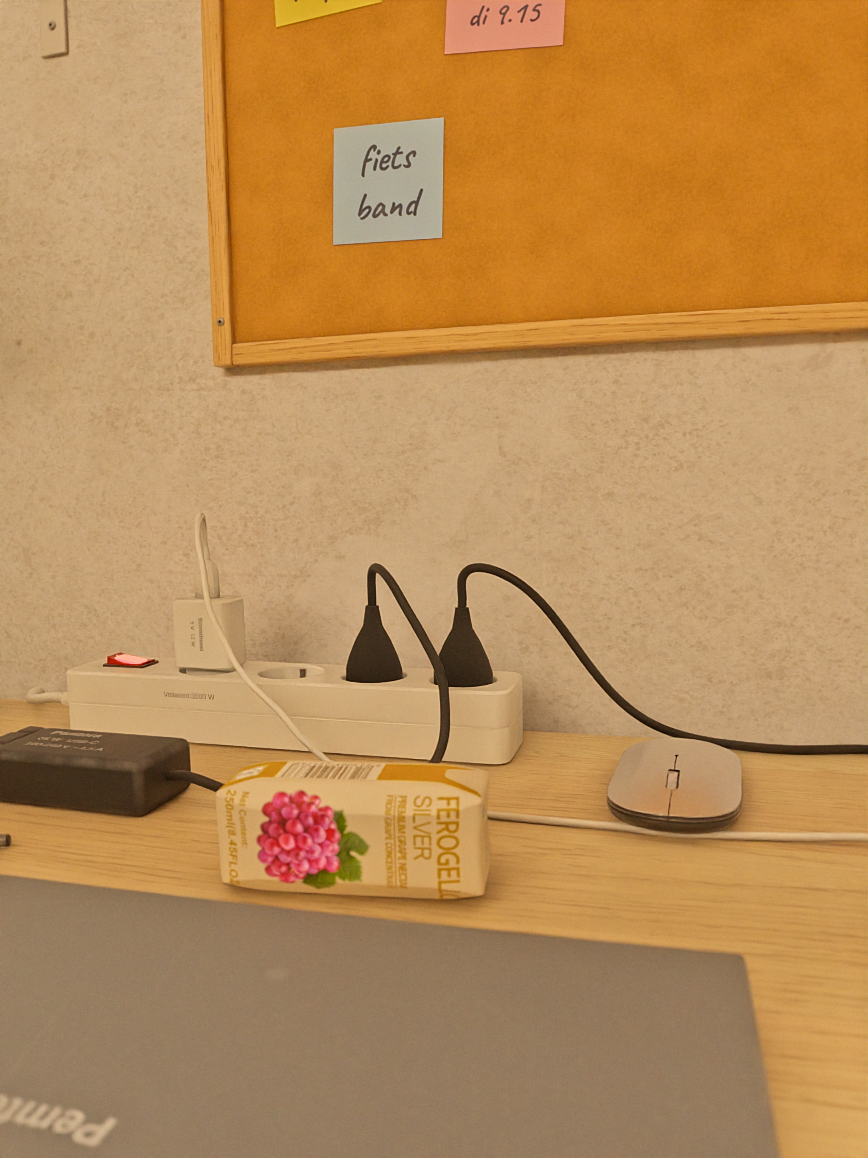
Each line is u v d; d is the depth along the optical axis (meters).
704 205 0.519
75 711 0.563
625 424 0.557
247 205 0.599
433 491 0.597
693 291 0.526
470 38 0.545
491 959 0.251
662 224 0.527
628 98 0.524
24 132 0.654
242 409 0.629
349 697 0.508
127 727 0.553
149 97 0.622
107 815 0.425
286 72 0.581
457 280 0.565
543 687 0.591
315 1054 0.209
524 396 0.573
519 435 0.576
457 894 0.326
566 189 0.540
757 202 0.511
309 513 0.624
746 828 0.393
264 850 0.332
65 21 0.631
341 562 0.621
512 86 0.542
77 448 0.671
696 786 0.393
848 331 0.511
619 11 0.520
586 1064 0.203
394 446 0.601
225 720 0.532
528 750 0.516
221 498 0.642
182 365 0.638
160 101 0.620
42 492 0.684
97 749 0.437
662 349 0.546
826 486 0.528
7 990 0.237
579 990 0.234
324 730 0.515
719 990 0.232
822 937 0.297
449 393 0.586
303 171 0.585
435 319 0.572
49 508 0.684
